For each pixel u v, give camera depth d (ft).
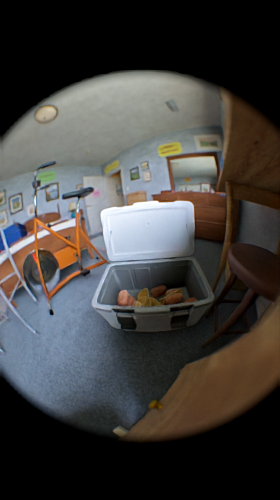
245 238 2.954
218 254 3.687
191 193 4.295
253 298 0.472
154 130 3.373
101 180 8.811
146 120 2.291
